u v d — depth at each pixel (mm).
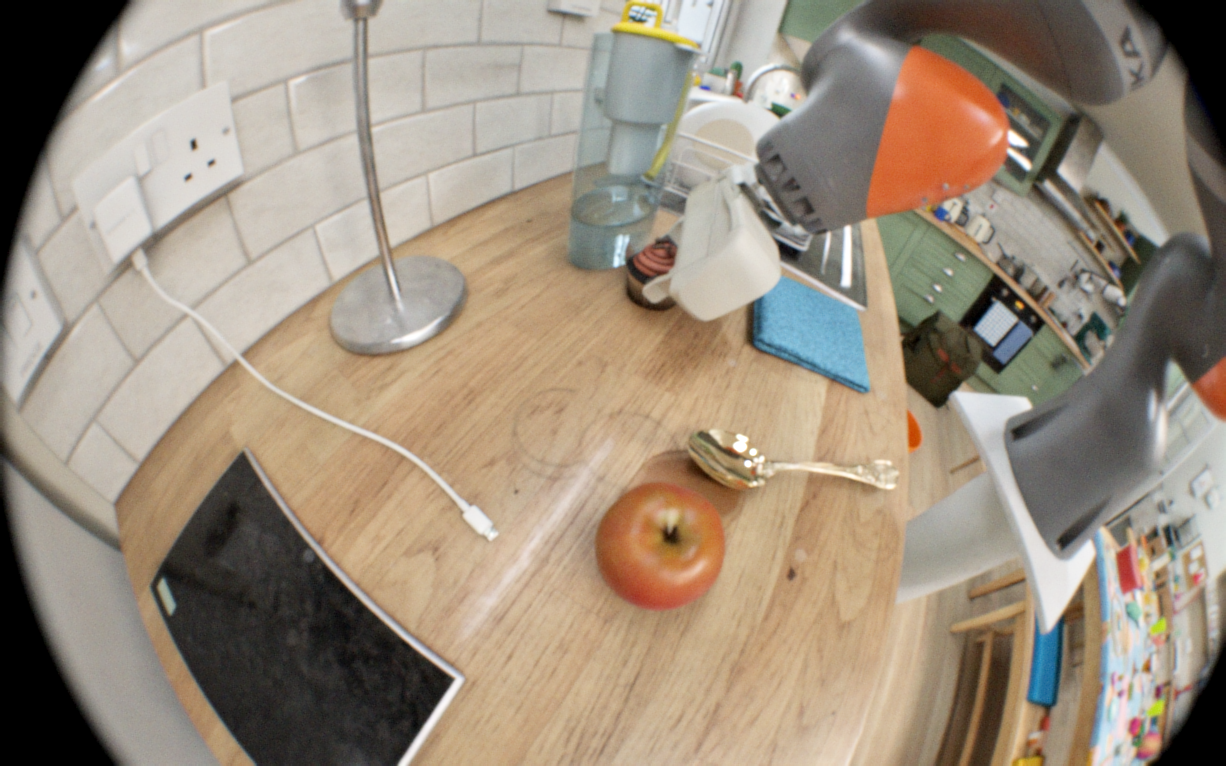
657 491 177
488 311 322
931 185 171
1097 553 477
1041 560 215
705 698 162
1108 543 479
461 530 200
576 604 188
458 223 416
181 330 149
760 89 1232
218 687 69
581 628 180
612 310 354
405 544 185
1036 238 1535
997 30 64
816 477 275
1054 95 739
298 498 178
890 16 123
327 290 302
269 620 118
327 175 230
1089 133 638
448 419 246
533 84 381
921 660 905
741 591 209
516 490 225
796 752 139
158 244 97
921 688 826
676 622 191
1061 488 220
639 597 152
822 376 357
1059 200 1037
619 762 131
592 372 299
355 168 254
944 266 1811
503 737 130
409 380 258
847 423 322
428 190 359
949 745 628
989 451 303
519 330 314
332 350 258
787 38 1036
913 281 2005
